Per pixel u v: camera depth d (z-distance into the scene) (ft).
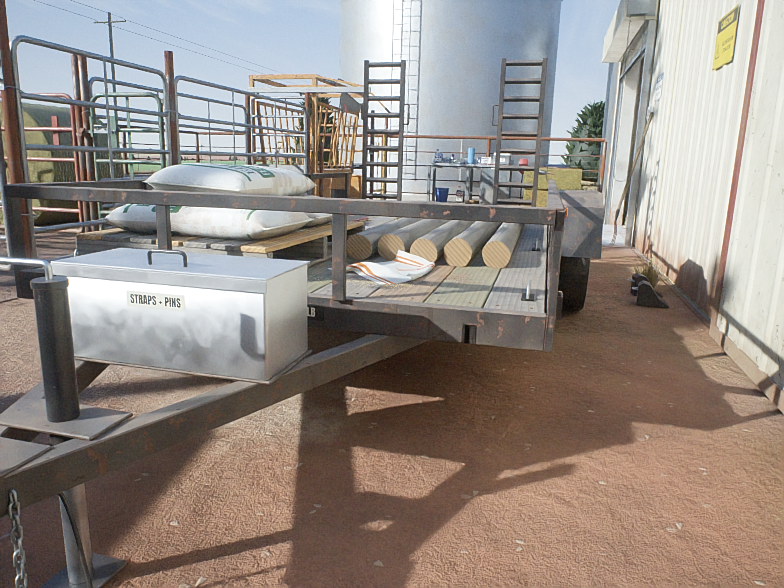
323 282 6.749
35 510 4.910
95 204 17.915
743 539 4.785
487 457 6.032
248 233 6.823
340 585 4.152
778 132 8.045
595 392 7.852
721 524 4.983
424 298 6.091
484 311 5.588
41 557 4.340
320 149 26.915
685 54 16.032
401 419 6.869
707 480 5.690
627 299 13.468
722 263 9.959
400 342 6.081
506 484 5.531
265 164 27.310
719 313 10.026
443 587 4.161
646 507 5.210
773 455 6.224
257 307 4.423
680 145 15.764
